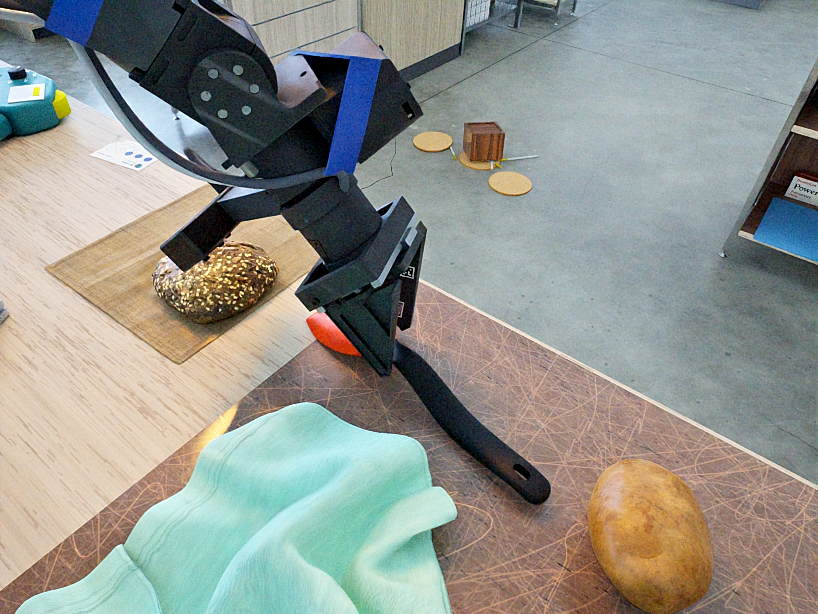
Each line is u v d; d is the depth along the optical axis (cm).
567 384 50.7
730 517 42.1
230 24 34.7
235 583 34.3
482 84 336.0
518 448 45.8
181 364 51.3
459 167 265.8
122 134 81.5
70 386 49.1
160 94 34.0
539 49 381.2
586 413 48.5
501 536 40.5
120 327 54.3
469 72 348.5
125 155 77.2
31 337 53.0
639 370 179.1
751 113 319.6
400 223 45.6
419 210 239.1
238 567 34.7
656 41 400.5
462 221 234.4
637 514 35.1
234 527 39.3
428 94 323.3
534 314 195.9
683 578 32.9
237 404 47.9
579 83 342.0
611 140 290.4
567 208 244.0
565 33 406.1
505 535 40.6
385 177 257.1
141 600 35.7
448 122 298.8
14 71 83.1
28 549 39.0
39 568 37.8
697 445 46.6
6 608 36.0
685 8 459.6
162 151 39.5
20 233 64.2
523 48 381.5
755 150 287.9
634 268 216.0
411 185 253.0
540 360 52.7
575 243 226.1
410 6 307.7
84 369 50.5
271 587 34.0
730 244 218.4
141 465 43.9
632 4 462.6
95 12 30.3
